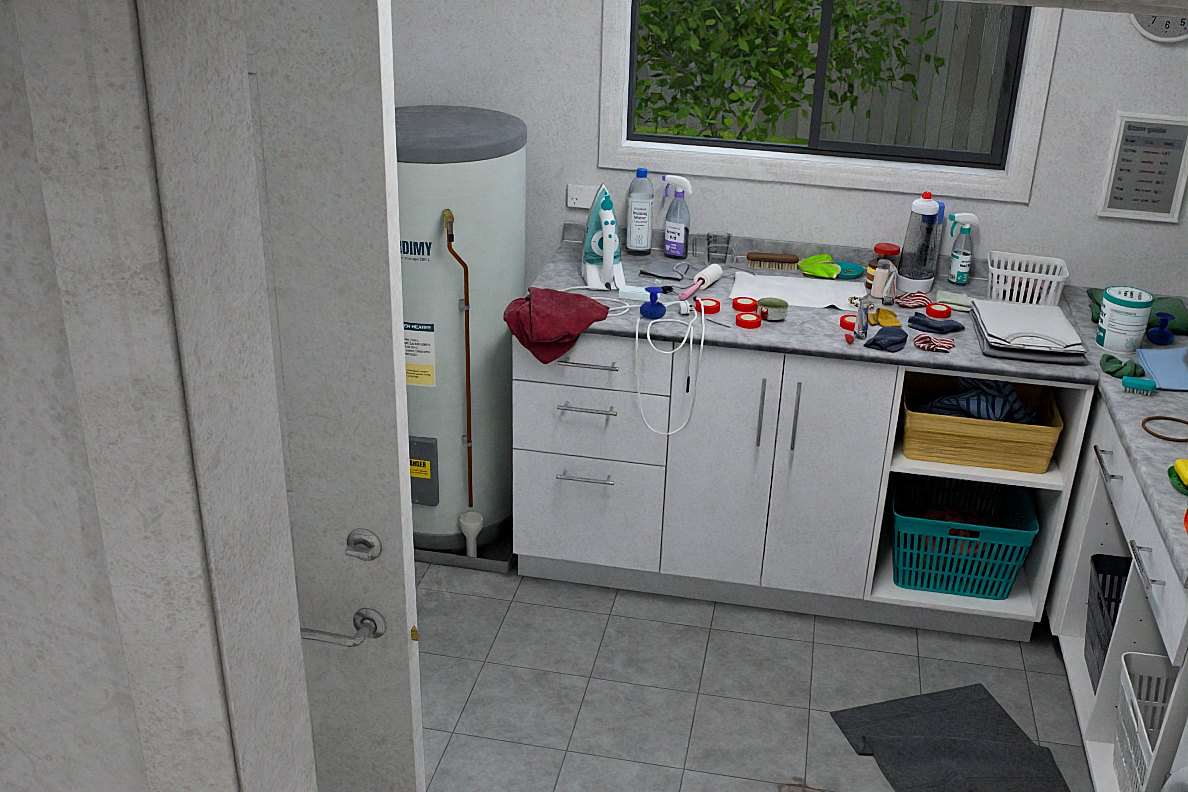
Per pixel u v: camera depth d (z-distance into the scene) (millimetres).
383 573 1763
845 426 3243
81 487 778
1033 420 3385
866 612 3557
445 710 3157
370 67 1442
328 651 1852
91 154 655
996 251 3561
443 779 2927
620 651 3408
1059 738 3119
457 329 3487
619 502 3479
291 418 1684
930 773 2986
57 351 736
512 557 3762
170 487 748
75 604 823
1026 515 3460
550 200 3846
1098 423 3098
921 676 3341
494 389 3637
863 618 3568
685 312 3300
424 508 3737
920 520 3343
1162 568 2429
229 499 793
